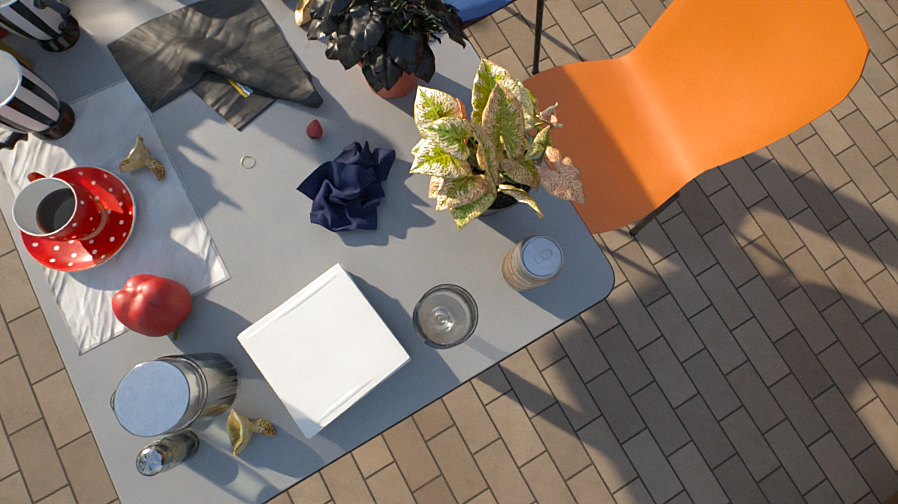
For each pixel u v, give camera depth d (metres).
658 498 1.313
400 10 0.526
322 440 0.608
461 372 0.636
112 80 0.693
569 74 1.065
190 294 0.635
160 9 0.722
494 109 0.470
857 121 1.606
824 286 1.474
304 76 0.692
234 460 0.597
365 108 0.709
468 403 1.336
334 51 0.598
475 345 0.645
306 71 0.705
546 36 1.603
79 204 0.577
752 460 1.350
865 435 1.385
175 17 0.718
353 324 0.597
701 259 1.468
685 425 1.360
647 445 1.342
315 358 0.586
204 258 0.646
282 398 0.573
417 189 0.687
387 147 0.698
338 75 0.717
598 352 1.388
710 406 1.375
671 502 1.313
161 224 0.653
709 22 0.895
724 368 1.401
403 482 1.282
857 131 1.598
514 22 1.606
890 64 1.663
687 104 0.996
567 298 0.666
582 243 0.685
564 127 1.045
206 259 0.646
